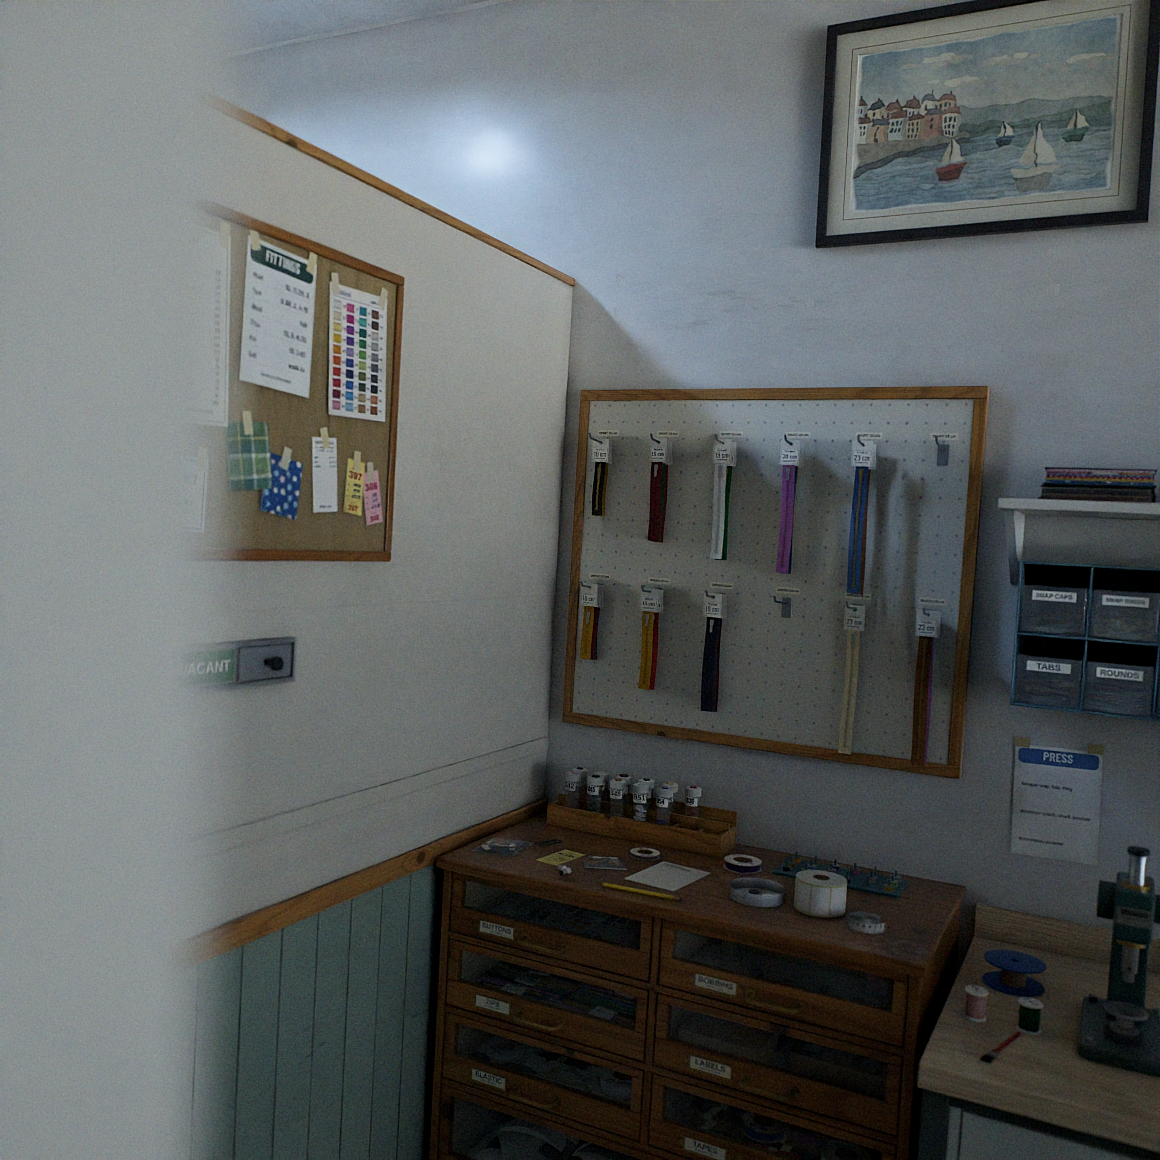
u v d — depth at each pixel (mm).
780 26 2262
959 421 2095
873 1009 1751
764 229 2284
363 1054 1979
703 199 2344
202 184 132
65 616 120
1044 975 1918
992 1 2053
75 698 121
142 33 123
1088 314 2008
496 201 2579
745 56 2297
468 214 2615
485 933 2081
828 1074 1885
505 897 2280
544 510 2445
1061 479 1819
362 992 1963
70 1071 124
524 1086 2048
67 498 119
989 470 2090
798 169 2250
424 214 1969
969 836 2117
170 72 127
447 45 2635
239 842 1659
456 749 2191
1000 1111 1544
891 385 2171
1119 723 1995
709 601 2277
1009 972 1853
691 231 2358
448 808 2180
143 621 129
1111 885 1658
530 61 2532
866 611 2180
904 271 2156
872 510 2172
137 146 124
